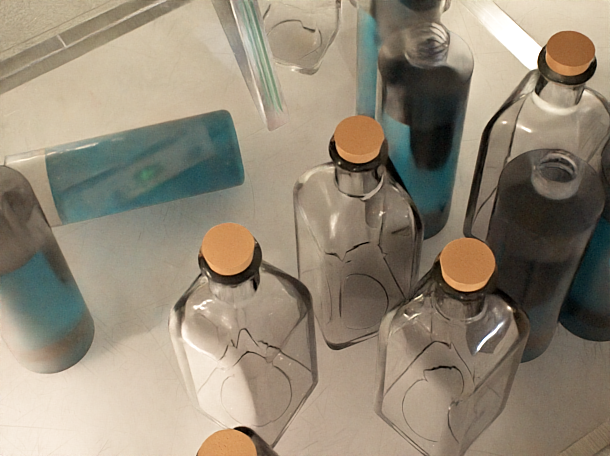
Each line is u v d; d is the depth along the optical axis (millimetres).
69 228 786
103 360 725
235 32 428
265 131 830
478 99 838
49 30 2418
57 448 692
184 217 788
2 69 876
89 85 863
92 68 873
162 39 888
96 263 769
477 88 844
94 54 882
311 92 850
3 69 876
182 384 713
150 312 744
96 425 699
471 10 893
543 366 709
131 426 698
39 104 854
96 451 689
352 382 708
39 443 694
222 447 478
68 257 772
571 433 683
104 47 886
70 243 779
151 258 769
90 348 731
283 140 824
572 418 688
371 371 712
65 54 885
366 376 710
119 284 758
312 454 682
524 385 702
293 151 817
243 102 847
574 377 704
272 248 769
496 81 848
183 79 863
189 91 855
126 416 702
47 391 714
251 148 821
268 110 450
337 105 841
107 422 700
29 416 705
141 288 755
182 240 776
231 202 793
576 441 680
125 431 696
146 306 747
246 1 412
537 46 868
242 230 542
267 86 443
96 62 877
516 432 684
